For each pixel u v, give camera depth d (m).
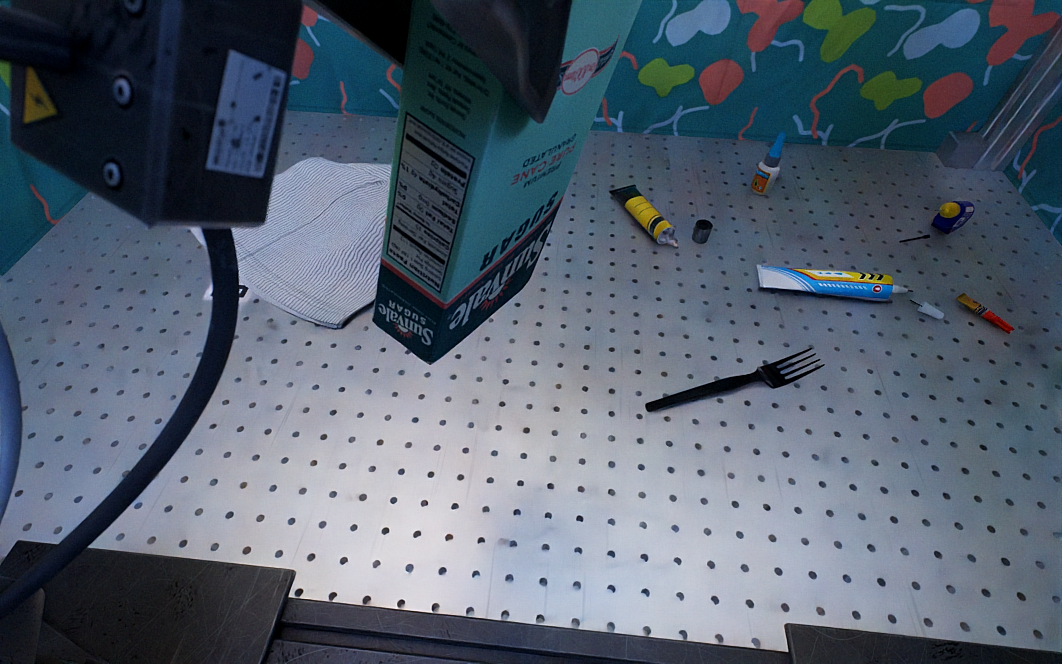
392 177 0.202
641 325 0.564
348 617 0.349
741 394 0.511
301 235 0.641
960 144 0.733
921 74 0.704
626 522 0.432
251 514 0.431
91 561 0.363
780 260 0.631
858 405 0.506
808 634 0.341
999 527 0.434
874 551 0.422
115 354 0.530
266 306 0.573
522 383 0.516
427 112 0.177
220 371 0.159
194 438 0.473
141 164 0.084
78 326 0.552
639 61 0.725
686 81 0.739
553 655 0.341
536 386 0.514
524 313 0.572
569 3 0.147
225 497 0.440
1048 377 0.530
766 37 0.688
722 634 0.382
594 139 0.792
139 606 0.346
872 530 0.431
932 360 0.541
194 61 0.081
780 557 0.416
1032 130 0.706
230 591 0.352
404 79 0.176
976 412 0.503
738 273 0.616
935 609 0.395
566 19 0.151
